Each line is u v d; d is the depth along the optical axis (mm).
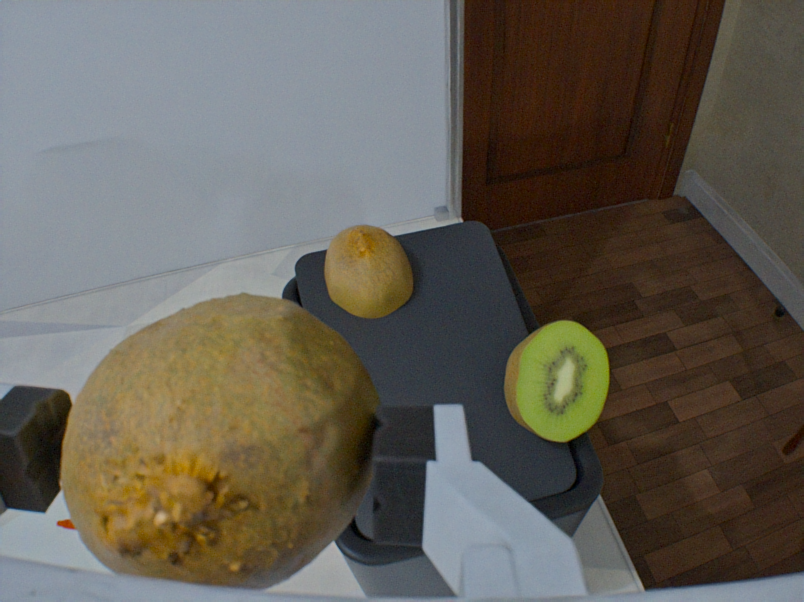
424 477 84
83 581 50
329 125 772
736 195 1775
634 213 1980
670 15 1506
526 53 1506
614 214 1982
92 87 648
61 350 780
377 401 104
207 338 85
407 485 84
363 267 324
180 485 71
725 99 1709
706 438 1368
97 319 818
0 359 774
